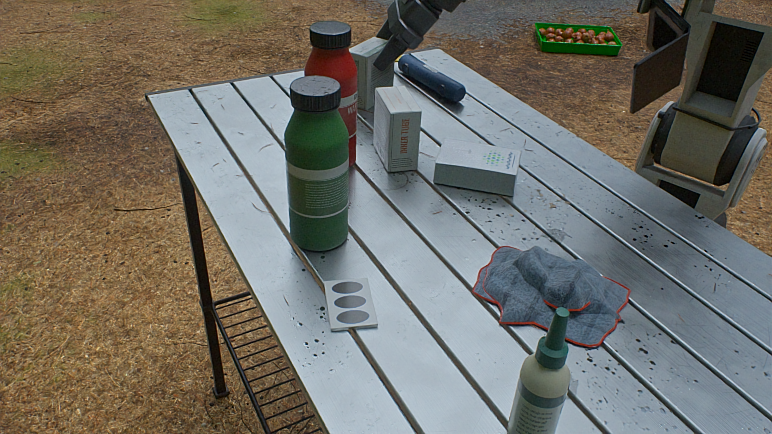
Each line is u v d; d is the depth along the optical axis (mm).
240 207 833
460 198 872
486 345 651
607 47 3373
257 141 980
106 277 1811
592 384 615
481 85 1189
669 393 610
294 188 719
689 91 1185
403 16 1008
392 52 1034
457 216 837
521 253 717
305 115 672
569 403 595
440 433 562
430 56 1299
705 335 676
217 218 812
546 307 681
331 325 658
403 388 601
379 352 637
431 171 928
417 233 811
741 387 620
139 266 1855
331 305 683
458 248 781
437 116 1076
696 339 670
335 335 653
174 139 974
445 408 585
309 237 750
